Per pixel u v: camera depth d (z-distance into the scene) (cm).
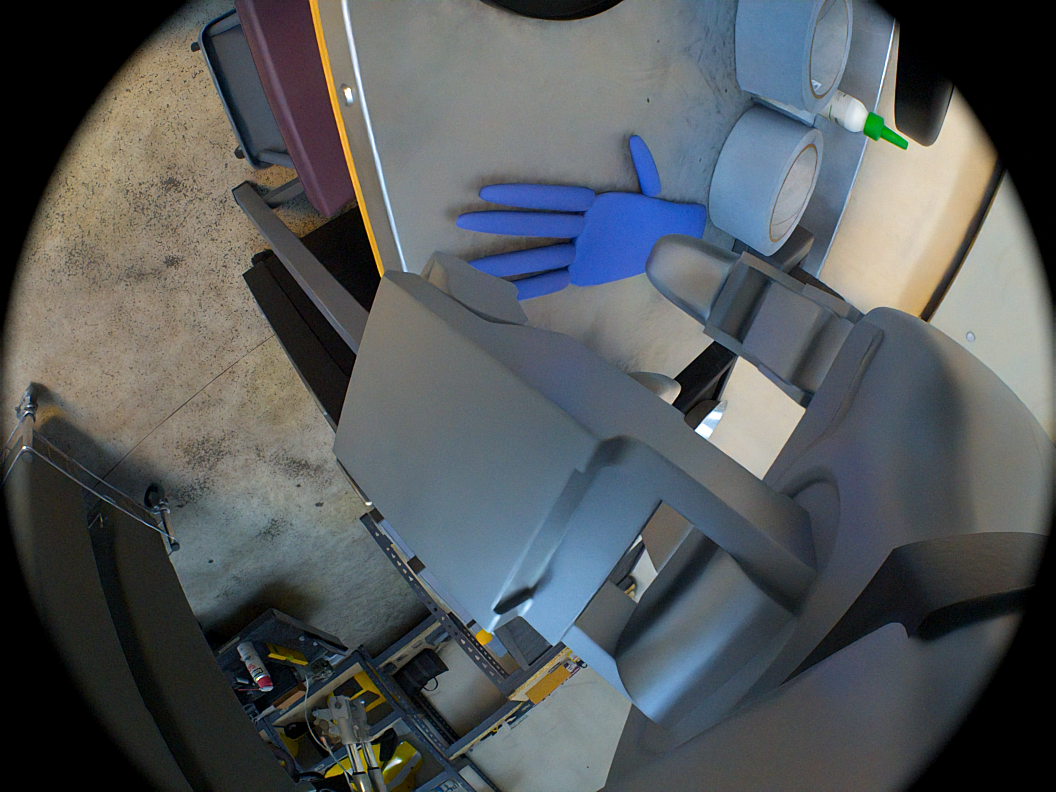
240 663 135.2
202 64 51.7
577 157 18.9
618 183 22.0
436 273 7.1
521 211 18.1
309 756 260.4
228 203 76.0
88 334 64.7
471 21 11.3
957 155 25.1
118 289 66.2
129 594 61.5
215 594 139.3
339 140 49.3
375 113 11.7
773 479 7.3
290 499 144.0
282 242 60.0
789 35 16.5
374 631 261.0
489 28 11.8
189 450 102.7
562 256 21.4
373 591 227.2
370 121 11.8
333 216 97.3
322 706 265.2
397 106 12.0
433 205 15.7
